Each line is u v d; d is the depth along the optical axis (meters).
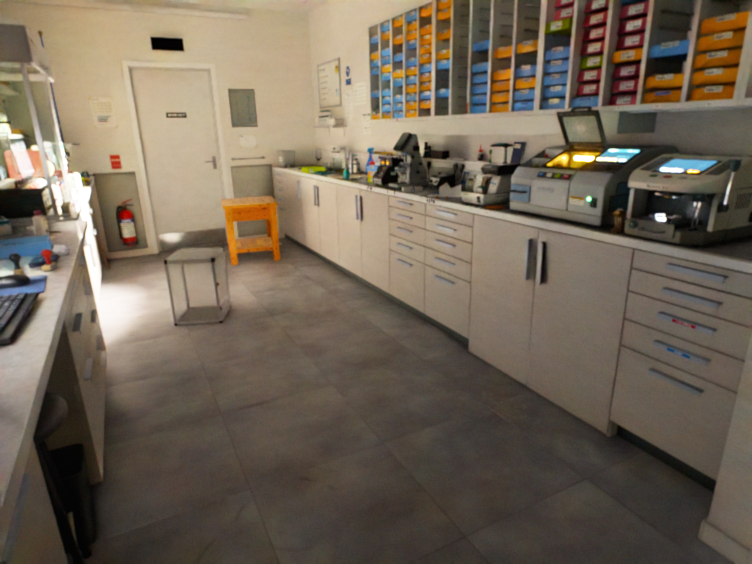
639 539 1.649
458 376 2.753
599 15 2.252
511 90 2.755
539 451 2.105
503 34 2.855
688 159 1.868
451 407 2.452
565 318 2.273
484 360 2.882
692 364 1.772
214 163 5.841
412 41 3.567
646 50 2.042
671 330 1.822
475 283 2.839
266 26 5.660
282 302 4.006
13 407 0.852
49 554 0.960
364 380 2.734
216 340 3.306
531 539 1.659
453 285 3.041
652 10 1.994
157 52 5.229
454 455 2.092
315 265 5.077
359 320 3.592
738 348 1.624
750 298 1.578
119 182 5.383
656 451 2.034
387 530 1.711
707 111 2.124
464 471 1.994
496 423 2.310
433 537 1.678
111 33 4.999
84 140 5.133
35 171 3.996
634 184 1.855
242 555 1.623
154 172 5.572
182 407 2.509
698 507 1.779
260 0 5.232
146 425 2.361
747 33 1.716
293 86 5.980
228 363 2.972
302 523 1.750
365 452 2.126
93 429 1.844
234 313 3.788
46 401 1.367
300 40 5.876
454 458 2.074
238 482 1.962
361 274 4.265
